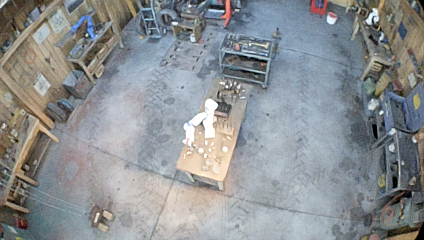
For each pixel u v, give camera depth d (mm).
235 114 2897
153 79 4505
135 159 3541
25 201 3118
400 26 2821
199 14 4898
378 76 3718
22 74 3003
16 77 2885
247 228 2779
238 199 3036
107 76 4758
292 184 3052
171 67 4645
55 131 4049
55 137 3770
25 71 3094
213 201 3057
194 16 4880
